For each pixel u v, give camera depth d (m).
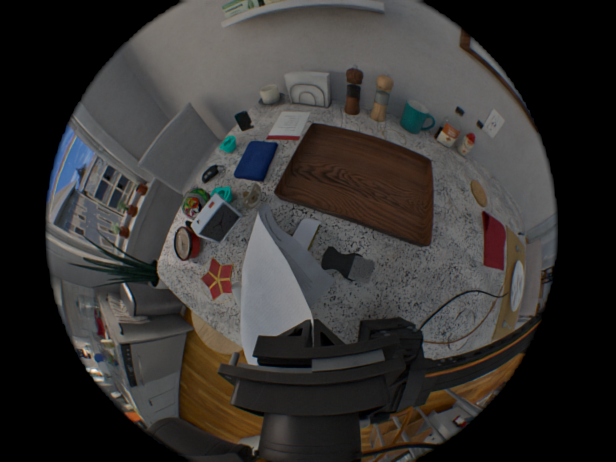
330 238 0.322
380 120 0.401
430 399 0.553
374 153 0.366
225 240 0.351
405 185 0.329
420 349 0.117
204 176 0.408
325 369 0.063
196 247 0.329
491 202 0.273
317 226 0.326
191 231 0.317
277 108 0.483
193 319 0.588
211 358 1.037
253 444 0.446
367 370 0.055
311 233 0.323
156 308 0.861
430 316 0.239
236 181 0.397
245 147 0.434
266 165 0.377
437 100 0.262
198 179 0.426
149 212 0.992
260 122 0.466
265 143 0.399
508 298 0.158
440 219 0.297
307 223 0.330
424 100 0.295
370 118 0.416
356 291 0.284
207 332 0.563
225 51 0.305
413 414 0.492
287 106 0.479
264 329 0.185
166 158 0.603
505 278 0.188
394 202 0.321
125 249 0.763
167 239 0.380
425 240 0.278
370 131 0.397
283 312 0.181
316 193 0.350
